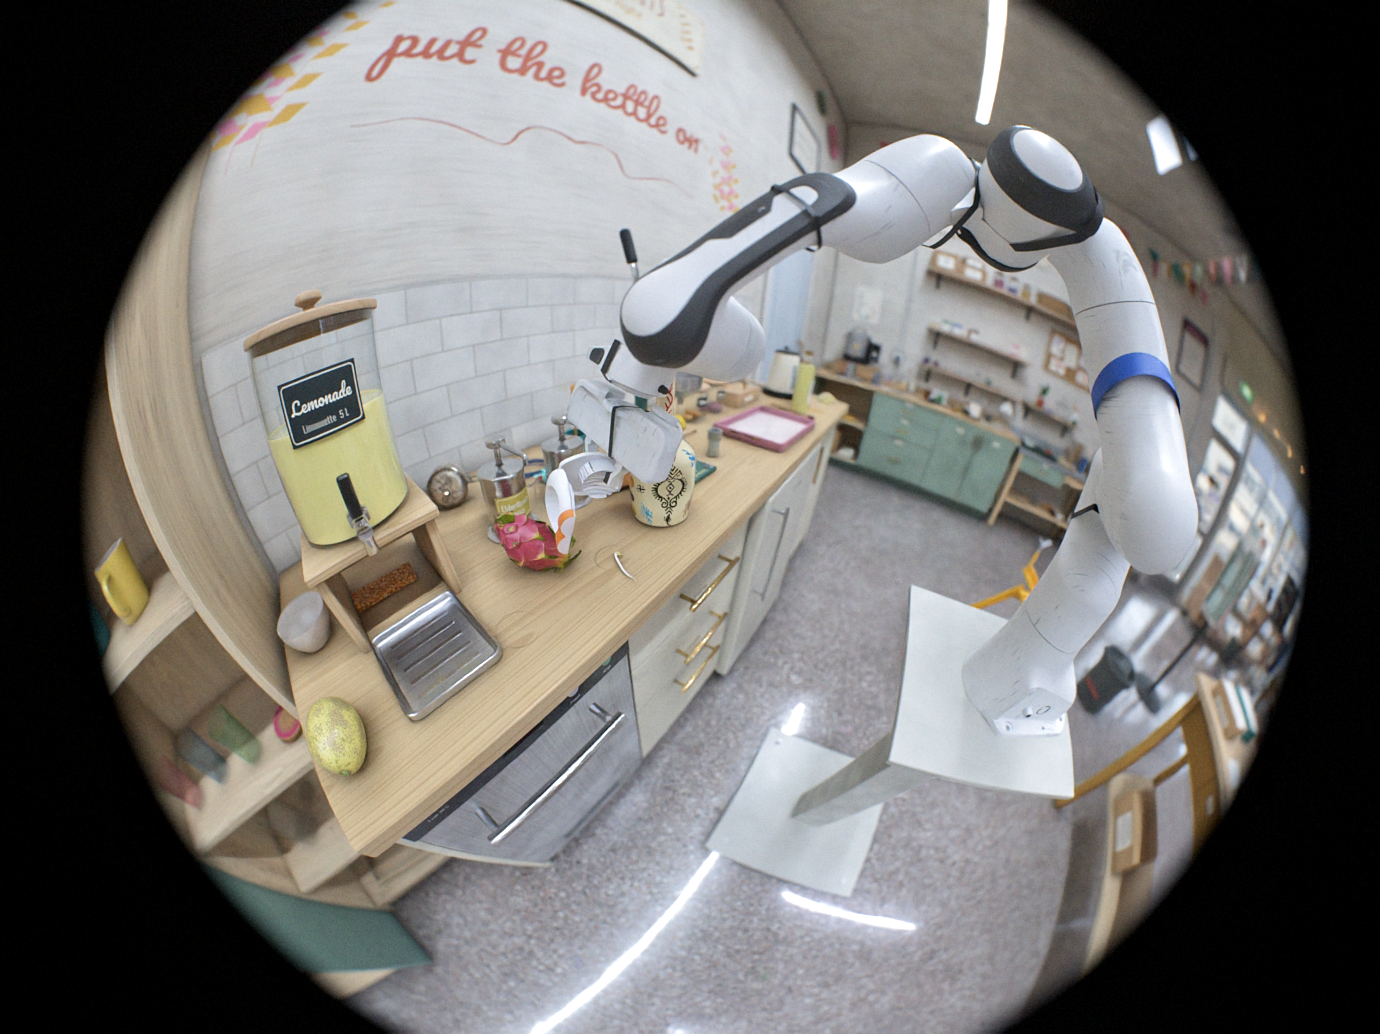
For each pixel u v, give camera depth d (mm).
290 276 217
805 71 974
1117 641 1183
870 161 191
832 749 1025
